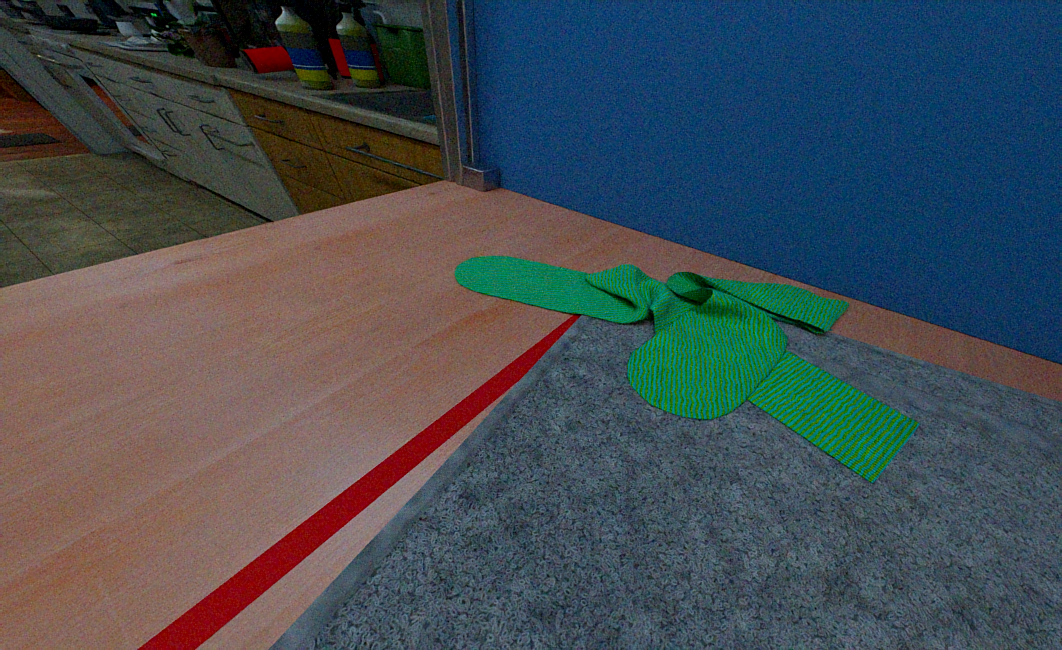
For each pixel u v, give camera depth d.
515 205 0.452
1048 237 0.239
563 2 0.299
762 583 0.147
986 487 0.189
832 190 0.287
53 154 2.550
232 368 0.216
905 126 0.240
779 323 0.291
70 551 0.140
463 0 0.332
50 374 0.202
